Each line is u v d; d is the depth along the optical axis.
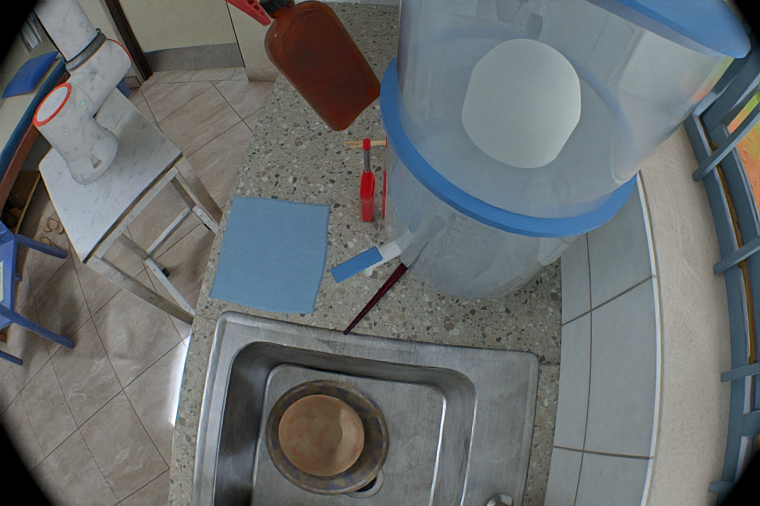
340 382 0.674
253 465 0.612
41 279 1.451
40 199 1.650
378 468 0.611
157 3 1.509
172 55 1.903
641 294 0.363
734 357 0.295
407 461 0.634
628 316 0.383
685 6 0.097
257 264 0.600
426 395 0.687
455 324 0.573
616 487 0.302
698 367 0.302
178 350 1.383
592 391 0.428
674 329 0.320
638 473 0.275
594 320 0.467
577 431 0.436
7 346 1.267
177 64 1.980
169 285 1.284
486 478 0.476
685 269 0.349
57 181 0.671
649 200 0.383
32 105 1.357
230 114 1.873
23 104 1.354
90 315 1.405
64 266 1.491
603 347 0.428
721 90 0.356
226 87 1.960
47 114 0.489
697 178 0.395
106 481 1.093
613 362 0.395
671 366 0.304
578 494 0.373
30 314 1.365
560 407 0.509
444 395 0.682
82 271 1.489
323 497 0.598
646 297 0.352
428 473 0.625
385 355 0.550
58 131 0.521
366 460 0.621
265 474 0.610
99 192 0.659
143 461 1.169
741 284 0.313
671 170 0.406
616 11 0.109
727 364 0.300
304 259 0.606
